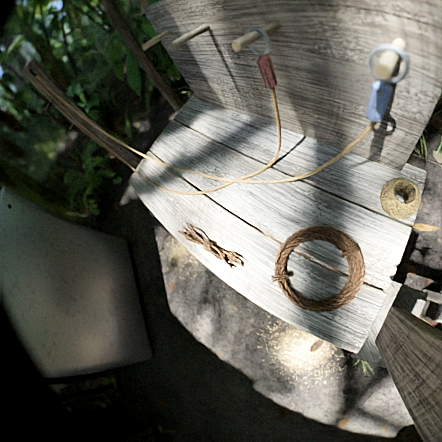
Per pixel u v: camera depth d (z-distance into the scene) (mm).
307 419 446
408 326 310
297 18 217
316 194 410
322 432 403
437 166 932
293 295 306
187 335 629
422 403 127
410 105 264
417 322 310
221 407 442
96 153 1056
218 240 370
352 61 245
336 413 461
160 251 833
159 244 852
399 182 346
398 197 397
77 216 823
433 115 985
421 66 205
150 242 855
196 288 753
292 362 603
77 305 275
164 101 1346
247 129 502
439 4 136
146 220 919
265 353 620
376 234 366
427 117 266
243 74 367
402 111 280
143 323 585
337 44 231
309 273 338
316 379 561
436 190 907
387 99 208
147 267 783
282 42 261
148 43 279
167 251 835
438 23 153
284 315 302
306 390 532
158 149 498
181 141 503
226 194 419
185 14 261
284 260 335
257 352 621
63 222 390
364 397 502
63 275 276
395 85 247
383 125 326
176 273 782
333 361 603
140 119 1258
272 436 376
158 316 656
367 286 323
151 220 919
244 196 415
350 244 344
